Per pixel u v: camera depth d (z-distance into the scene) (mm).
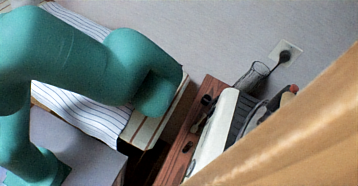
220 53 734
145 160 1385
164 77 342
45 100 562
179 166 554
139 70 277
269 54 653
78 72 217
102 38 753
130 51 261
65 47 197
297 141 54
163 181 517
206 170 121
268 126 73
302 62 628
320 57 590
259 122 447
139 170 1332
